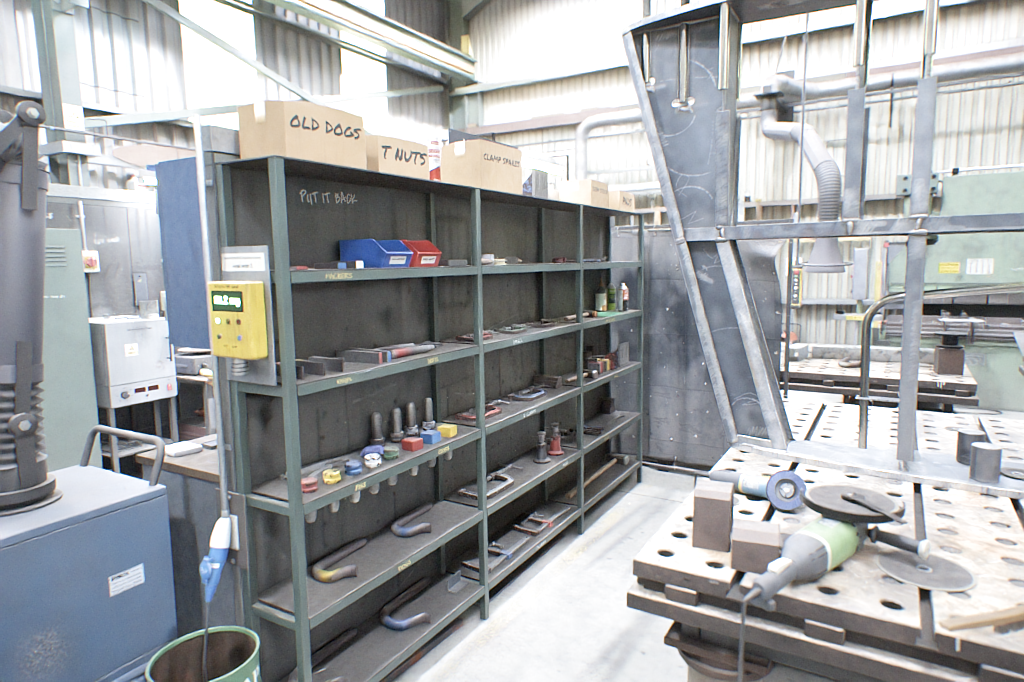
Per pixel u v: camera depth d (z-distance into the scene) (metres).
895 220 2.121
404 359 2.309
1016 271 6.312
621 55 10.333
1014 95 7.939
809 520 1.878
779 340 4.176
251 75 8.631
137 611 2.001
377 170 2.157
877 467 2.262
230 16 8.291
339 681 2.136
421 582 2.773
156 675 1.837
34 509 1.874
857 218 2.184
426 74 11.378
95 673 1.906
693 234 2.573
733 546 1.588
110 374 3.771
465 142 2.680
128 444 4.014
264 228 2.058
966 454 2.280
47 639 1.793
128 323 3.844
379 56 10.353
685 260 2.607
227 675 1.739
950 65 7.774
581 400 3.584
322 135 1.921
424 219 2.745
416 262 2.341
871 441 2.664
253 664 1.828
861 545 1.691
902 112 8.529
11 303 1.835
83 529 1.856
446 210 2.875
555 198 3.764
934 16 2.014
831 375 4.193
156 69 7.513
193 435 4.329
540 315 3.654
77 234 3.662
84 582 1.866
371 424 2.522
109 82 7.118
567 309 3.981
